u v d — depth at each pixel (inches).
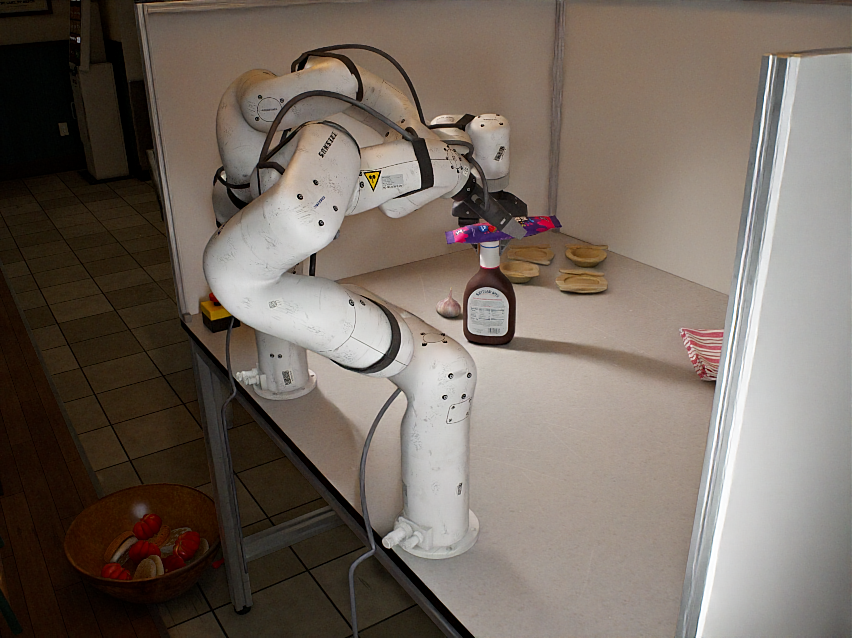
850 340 23.57
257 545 85.69
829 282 21.68
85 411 129.62
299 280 35.53
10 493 109.02
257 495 108.19
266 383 60.43
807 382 22.90
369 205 41.61
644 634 38.15
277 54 71.15
